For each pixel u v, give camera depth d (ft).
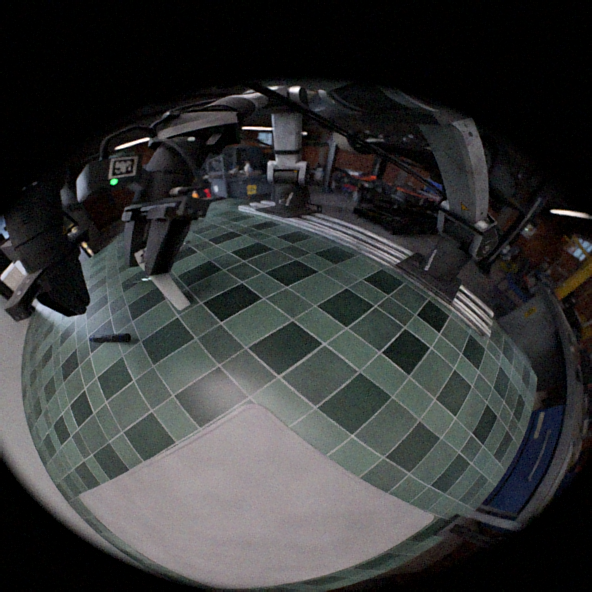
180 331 0.694
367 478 0.437
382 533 0.243
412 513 0.299
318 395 0.602
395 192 3.638
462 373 0.660
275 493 0.396
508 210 5.451
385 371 0.656
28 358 0.447
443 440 0.500
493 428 0.495
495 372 0.665
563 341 0.825
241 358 0.654
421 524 0.236
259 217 1.317
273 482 0.422
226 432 0.508
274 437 0.512
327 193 10.796
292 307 0.782
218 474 0.419
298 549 0.205
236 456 0.466
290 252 0.999
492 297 5.294
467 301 0.834
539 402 2.700
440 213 0.530
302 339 0.707
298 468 0.457
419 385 0.629
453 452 0.462
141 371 0.590
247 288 0.828
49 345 0.560
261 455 0.475
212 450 0.467
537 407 2.605
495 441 0.451
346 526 0.296
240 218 1.306
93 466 0.289
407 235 7.035
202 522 0.267
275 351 0.676
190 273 0.880
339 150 11.100
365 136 2.358
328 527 0.298
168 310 0.746
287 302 0.794
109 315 0.717
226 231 1.152
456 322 0.817
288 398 0.591
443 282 0.844
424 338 0.744
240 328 0.717
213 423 0.526
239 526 0.283
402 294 0.879
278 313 0.762
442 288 0.827
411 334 0.750
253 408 0.559
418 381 0.638
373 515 0.323
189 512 0.290
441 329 0.780
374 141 2.441
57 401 0.405
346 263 0.975
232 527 0.274
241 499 0.369
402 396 0.606
